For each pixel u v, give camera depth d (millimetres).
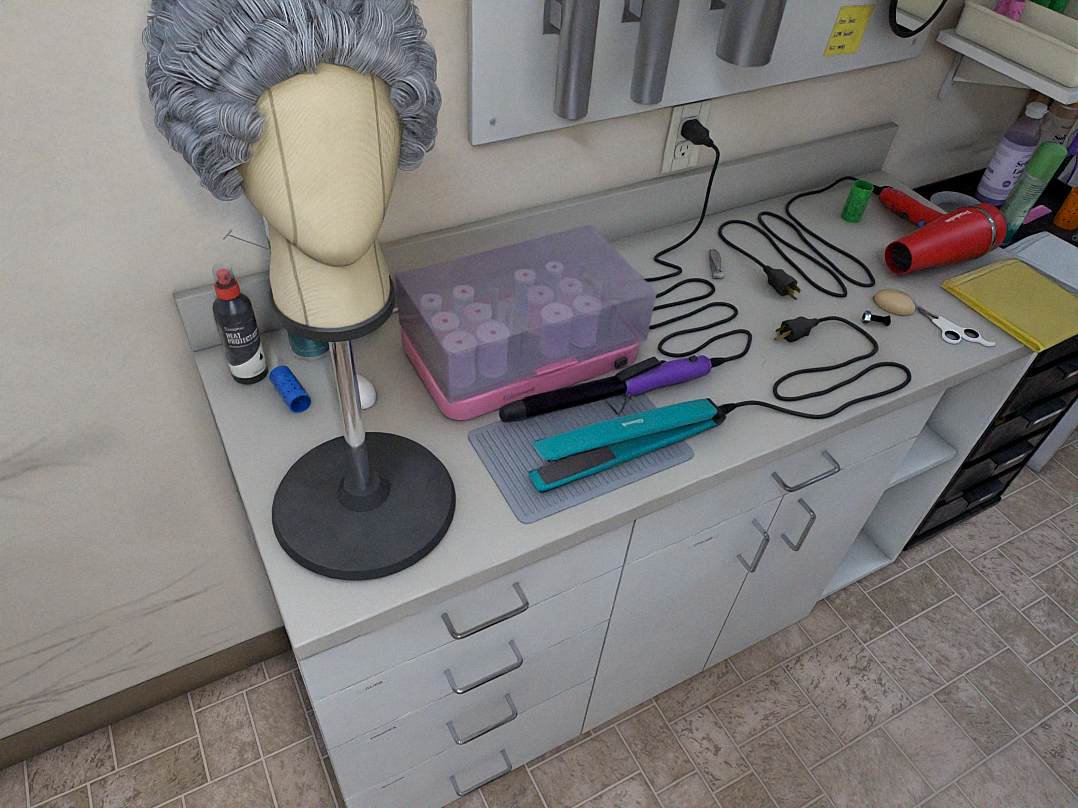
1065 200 1559
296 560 858
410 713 1090
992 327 1221
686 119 1240
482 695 1167
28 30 771
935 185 1608
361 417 814
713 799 1554
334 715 987
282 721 1612
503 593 984
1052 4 1404
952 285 1274
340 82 509
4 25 759
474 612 981
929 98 1503
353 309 656
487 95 1036
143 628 1445
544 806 1528
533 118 1093
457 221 1169
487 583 948
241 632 1597
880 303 1237
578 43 967
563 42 976
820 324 1202
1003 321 1214
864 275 1298
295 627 810
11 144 829
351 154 540
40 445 1087
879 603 1884
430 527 886
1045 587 1942
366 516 882
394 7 537
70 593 1300
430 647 988
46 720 1489
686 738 1634
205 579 1437
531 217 1208
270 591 1552
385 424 1011
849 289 1269
